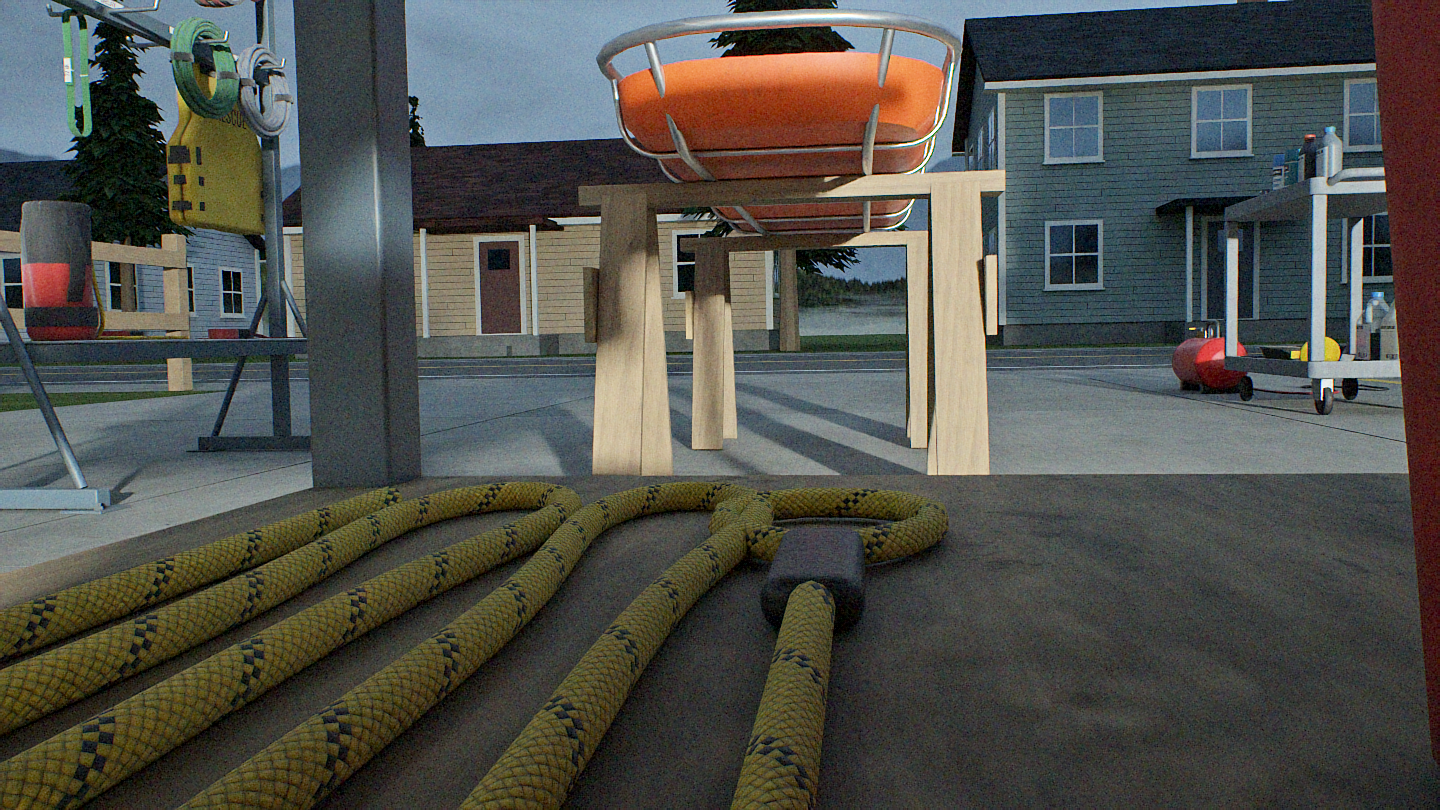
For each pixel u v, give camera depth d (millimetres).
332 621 242
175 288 8271
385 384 530
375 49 522
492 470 2839
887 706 205
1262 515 402
